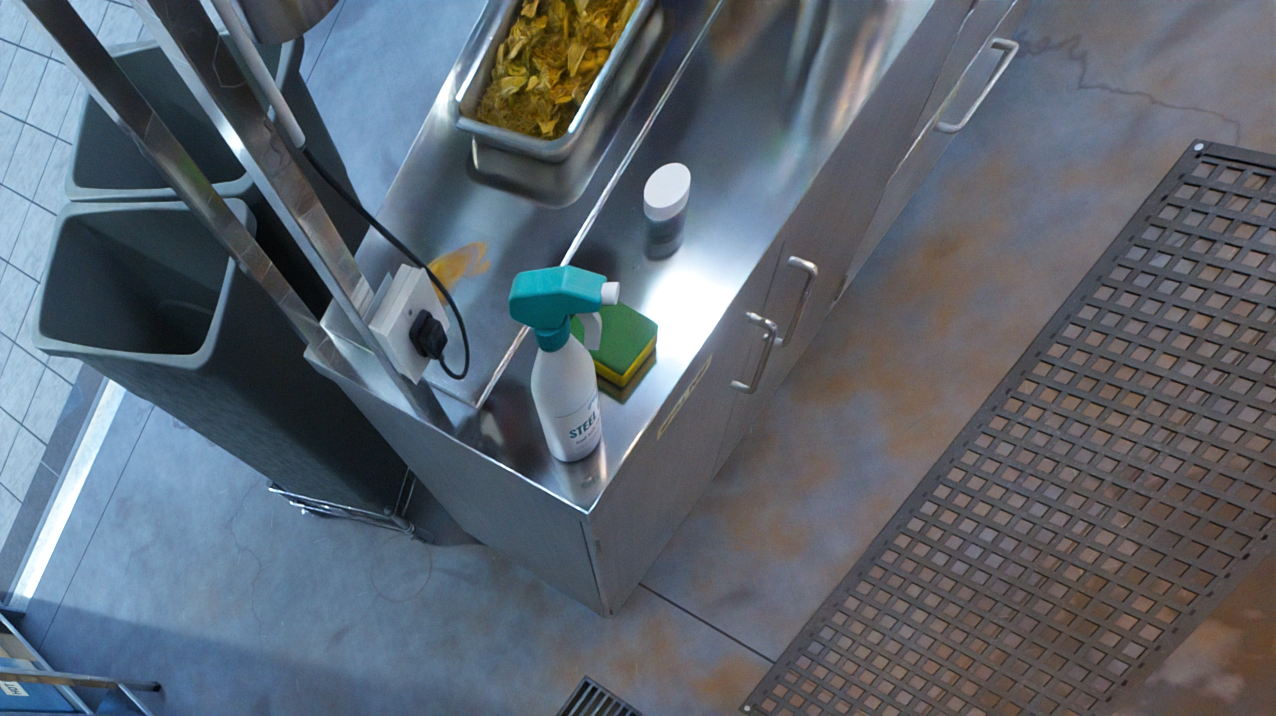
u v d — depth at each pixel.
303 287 1.003
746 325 0.698
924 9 0.508
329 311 0.753
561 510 0.661
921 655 1.173
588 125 0.618
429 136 0.694
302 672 1.782
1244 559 0.995
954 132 0.855
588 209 0.615
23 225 2.403
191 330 1.183
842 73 0.531
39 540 2.303
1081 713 1.072
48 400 2.310
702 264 0.575
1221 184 1.017
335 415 1.118
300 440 1.072
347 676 1.716
